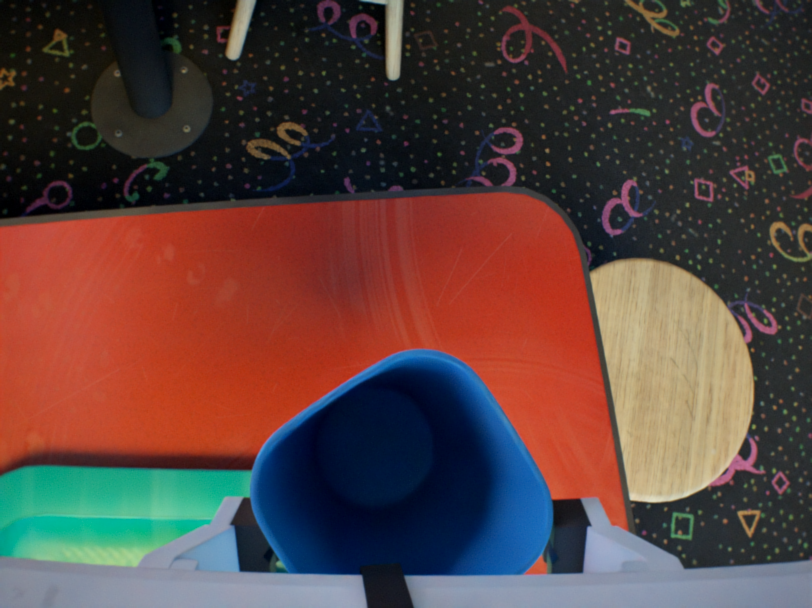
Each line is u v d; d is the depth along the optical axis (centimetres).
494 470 19.9
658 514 123.7
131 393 39.1
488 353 44.4
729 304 136.9
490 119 133.4
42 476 35.2
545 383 44.9
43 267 39.4
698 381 80.9
